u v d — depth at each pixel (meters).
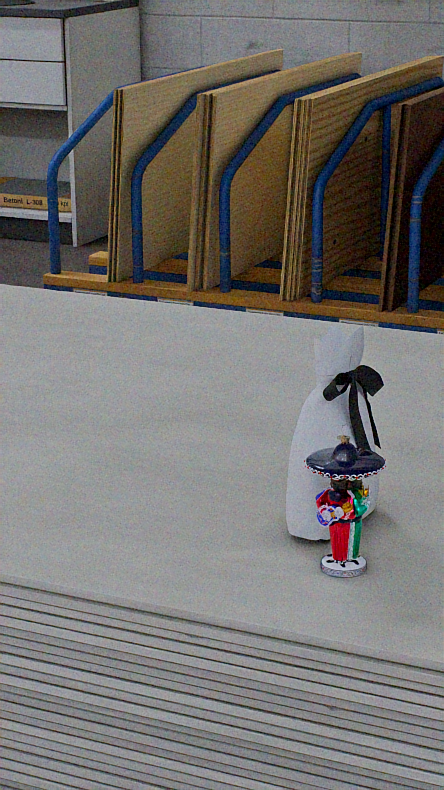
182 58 6.141
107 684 1.889
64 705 1.934
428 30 5.698
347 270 5.139
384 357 2.748
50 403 2.527
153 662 1.850
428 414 2.459
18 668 1.943
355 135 4.855
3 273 5.569
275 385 2.605
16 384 2.623
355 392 1.957
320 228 4.695
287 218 4.696
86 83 5.858
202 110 4.719
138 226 4.954
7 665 1.950
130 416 2.464
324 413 1.950
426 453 2.296
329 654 1.740
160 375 2.662
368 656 1.730
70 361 2.743
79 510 2.103
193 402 2.525
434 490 2.159
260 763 1.830
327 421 1.951
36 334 2.905
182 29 6.107
